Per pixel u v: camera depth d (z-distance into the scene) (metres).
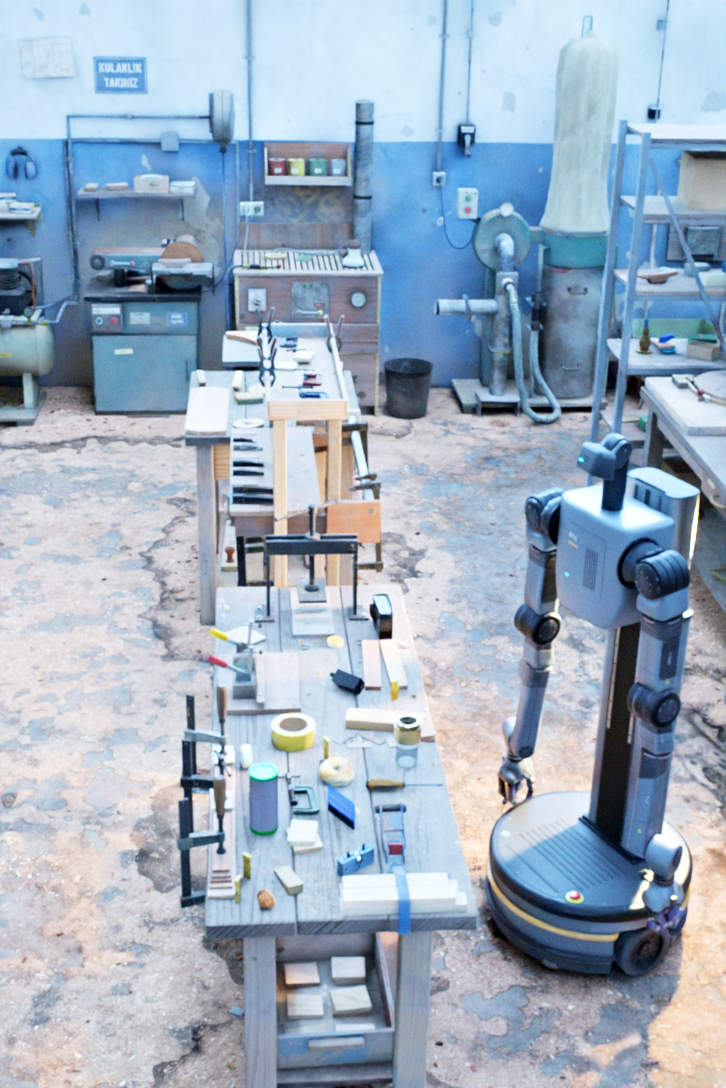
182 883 3.027
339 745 3.533
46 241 8.297
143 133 8.090
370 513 4.421
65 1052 3.639
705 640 5.789
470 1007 3.822
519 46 8.062
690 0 8.035
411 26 7.969
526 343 8.799
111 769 4.844
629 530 3.469
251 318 7.959
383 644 3.995
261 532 4.481
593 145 7.888
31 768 4.839
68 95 7.971
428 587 6.217
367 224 8.264
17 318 7.970
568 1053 3.674
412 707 3.711
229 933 2.911
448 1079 3.583
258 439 5.055
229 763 3.357
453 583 6.260
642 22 8.063
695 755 5.006
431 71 8.079
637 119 8.287
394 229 8.437
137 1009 3.787
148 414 8.205
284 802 3.301
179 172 8.196
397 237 8.458
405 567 6.404
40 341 7.992
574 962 3.896
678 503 3.574
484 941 4.070
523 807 4.235
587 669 5.566
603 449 3.500
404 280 8.570
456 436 8.042
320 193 8.312
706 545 6.110
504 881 3.947
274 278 7.875
